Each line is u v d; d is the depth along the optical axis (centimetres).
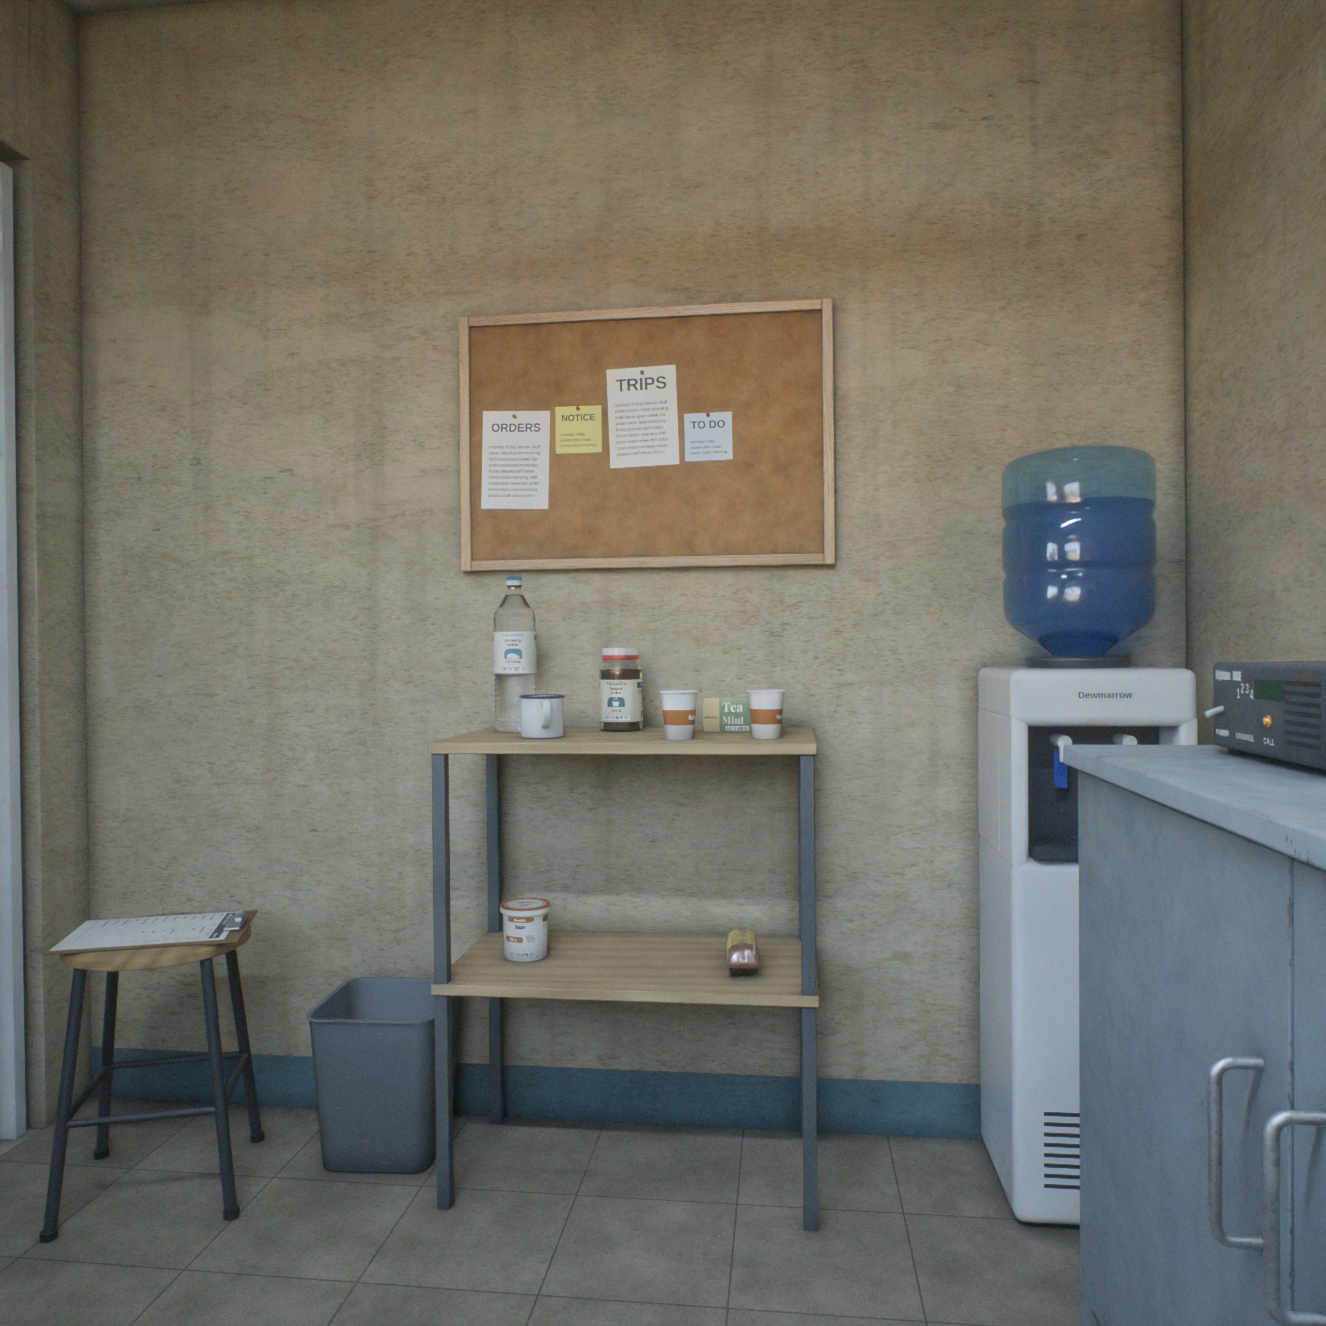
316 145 226.9
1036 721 176.8
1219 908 86.4
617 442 217.8
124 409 233.1
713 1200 188.9
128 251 232.6
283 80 227.7
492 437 221.1
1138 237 206.0
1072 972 176.2
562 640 221.2
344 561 227.0
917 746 212.2
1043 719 176.5
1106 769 112.0
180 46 230.6
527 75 221.0
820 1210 185.2
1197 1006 91.2
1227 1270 85.2
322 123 226.7
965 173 210.0
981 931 206.3
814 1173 178.4
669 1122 219.2
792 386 213.3
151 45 231.5
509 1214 184.8
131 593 233.3
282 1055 229.8
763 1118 216.7
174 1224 182.3
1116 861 113.5
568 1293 161.9
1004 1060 185.1
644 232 218.2
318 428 227.5
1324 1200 69.6
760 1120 216.8
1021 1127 177.6
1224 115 185.7
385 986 222.3
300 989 229.2
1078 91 207.1
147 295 232.1
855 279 212.9
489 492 221.3
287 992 229.6
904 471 212.1
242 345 229.5
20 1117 215.9
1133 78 205.8
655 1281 164.7
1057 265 208.0
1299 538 160.2
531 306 221.3
